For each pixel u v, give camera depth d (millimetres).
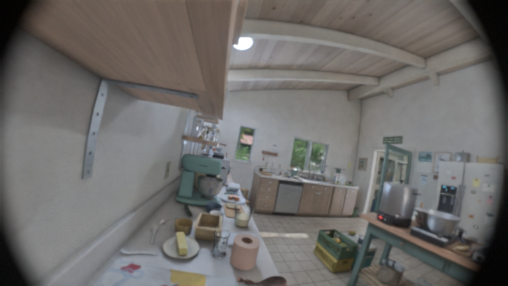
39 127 172
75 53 184
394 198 1184
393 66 2704
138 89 372
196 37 149
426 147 2501
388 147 2646
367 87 3759
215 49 168
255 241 565
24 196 148
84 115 278
